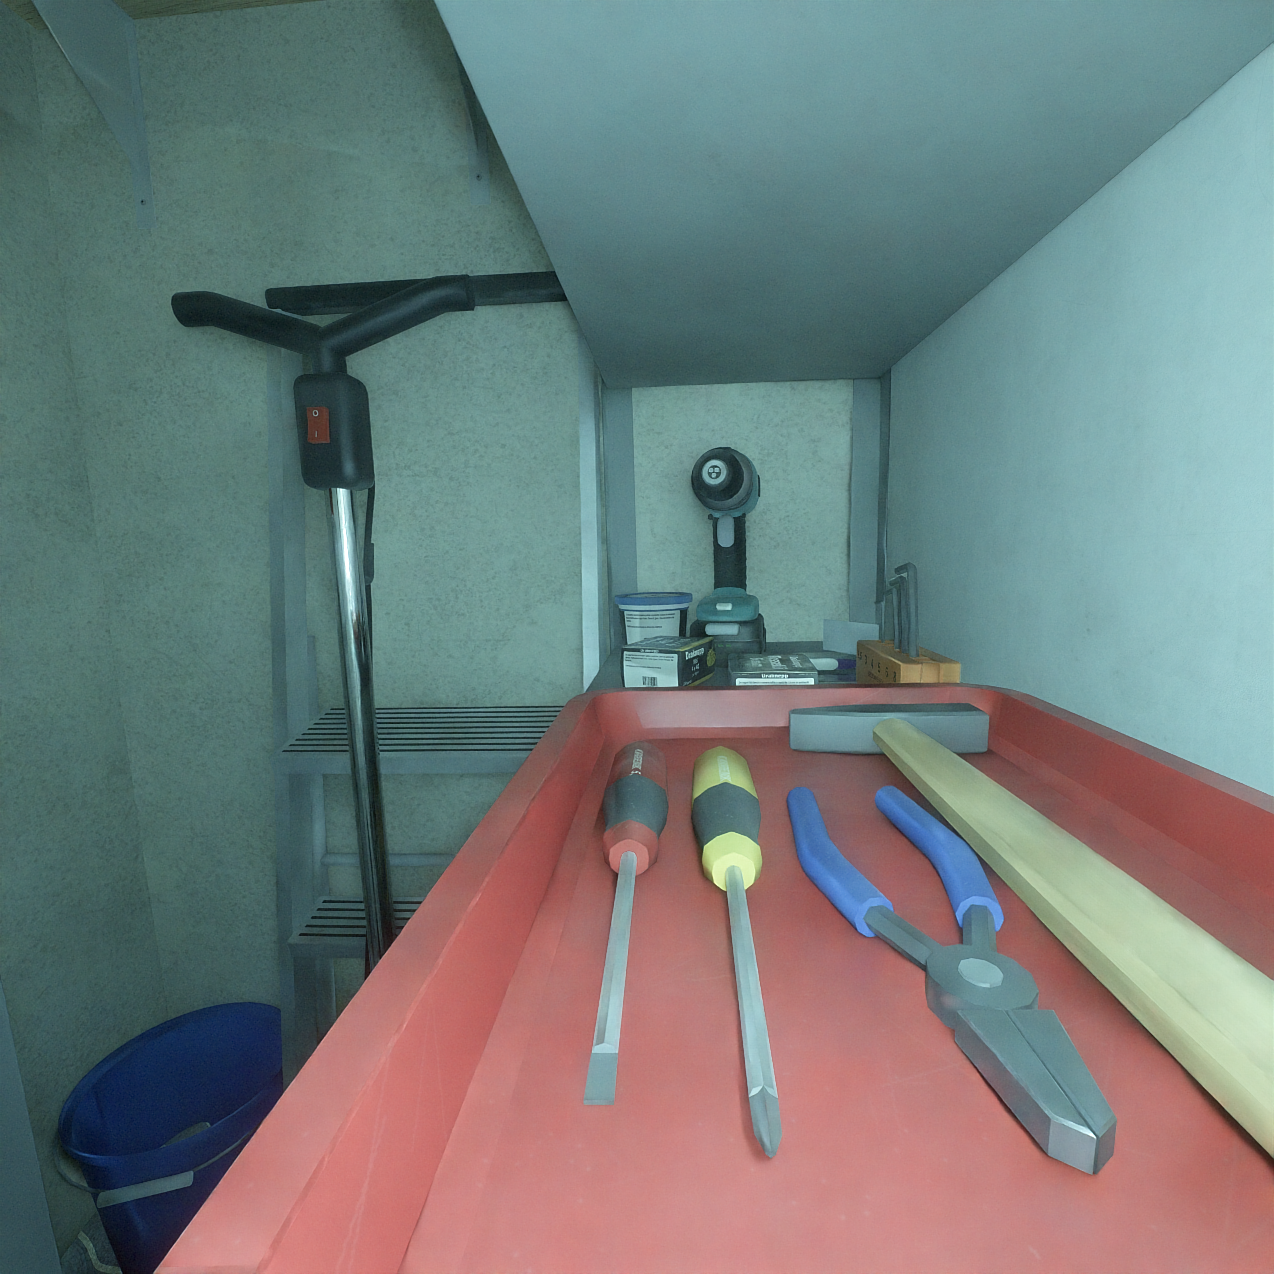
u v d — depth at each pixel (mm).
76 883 850
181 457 867
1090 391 392
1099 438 384
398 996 136
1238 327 286
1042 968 179
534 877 215
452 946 155
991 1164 123
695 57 261
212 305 530
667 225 398
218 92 797
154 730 928
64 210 829
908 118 302
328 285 765
